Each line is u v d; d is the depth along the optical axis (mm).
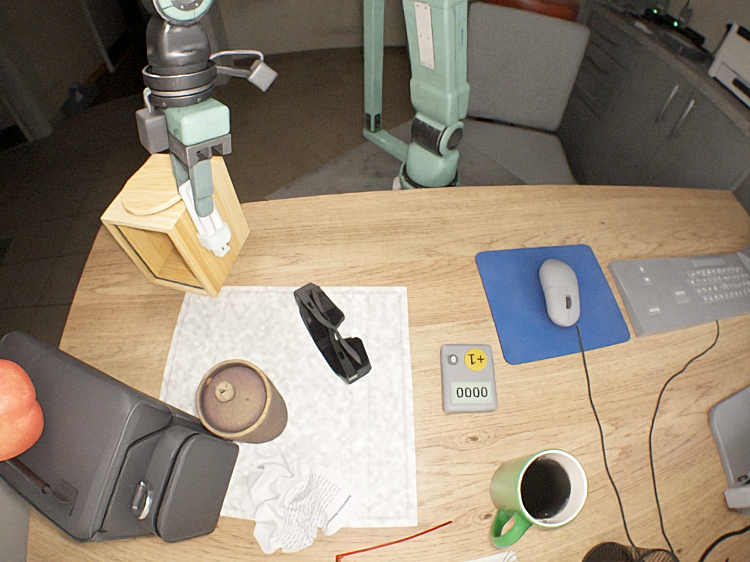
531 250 548
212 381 321
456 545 323
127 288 504
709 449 353
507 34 966
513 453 381
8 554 394
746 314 477
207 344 453
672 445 366
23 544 444
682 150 948
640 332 452
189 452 260
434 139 631
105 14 2496
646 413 396
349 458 378
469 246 555
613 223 593
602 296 499
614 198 633
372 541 328
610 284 516
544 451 297
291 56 2507
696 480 332
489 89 1138
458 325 479
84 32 2396
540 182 1044
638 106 1119
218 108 271
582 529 321
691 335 459
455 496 355
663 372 428
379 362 445
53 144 2067
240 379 319
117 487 208
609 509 330
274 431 350
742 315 476
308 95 2192
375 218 585
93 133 2090
